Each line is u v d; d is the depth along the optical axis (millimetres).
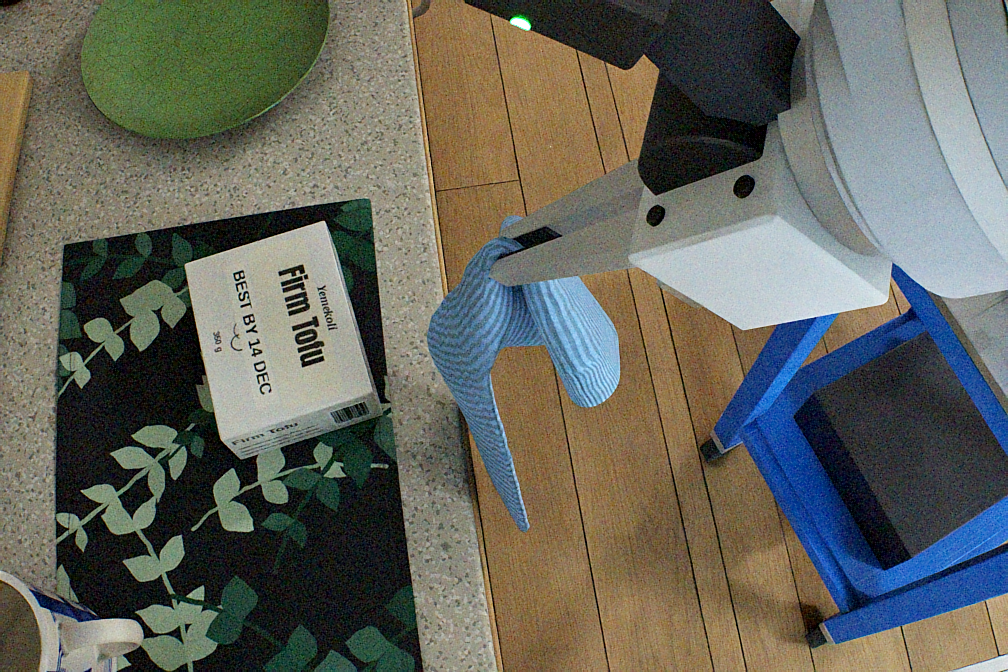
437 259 628
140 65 681
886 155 190
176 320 602
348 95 681
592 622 1381
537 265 342
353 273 619
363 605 530
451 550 546
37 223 632
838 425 1182
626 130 1751
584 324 394
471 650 522
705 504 1460
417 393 587
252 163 655
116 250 623
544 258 340
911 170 187
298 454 567
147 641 516
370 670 514
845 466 1192
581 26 200
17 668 495
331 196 645
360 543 546
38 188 645
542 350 1564
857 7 187
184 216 636
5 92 661
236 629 522
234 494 556
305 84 685
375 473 564
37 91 682
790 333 1032
